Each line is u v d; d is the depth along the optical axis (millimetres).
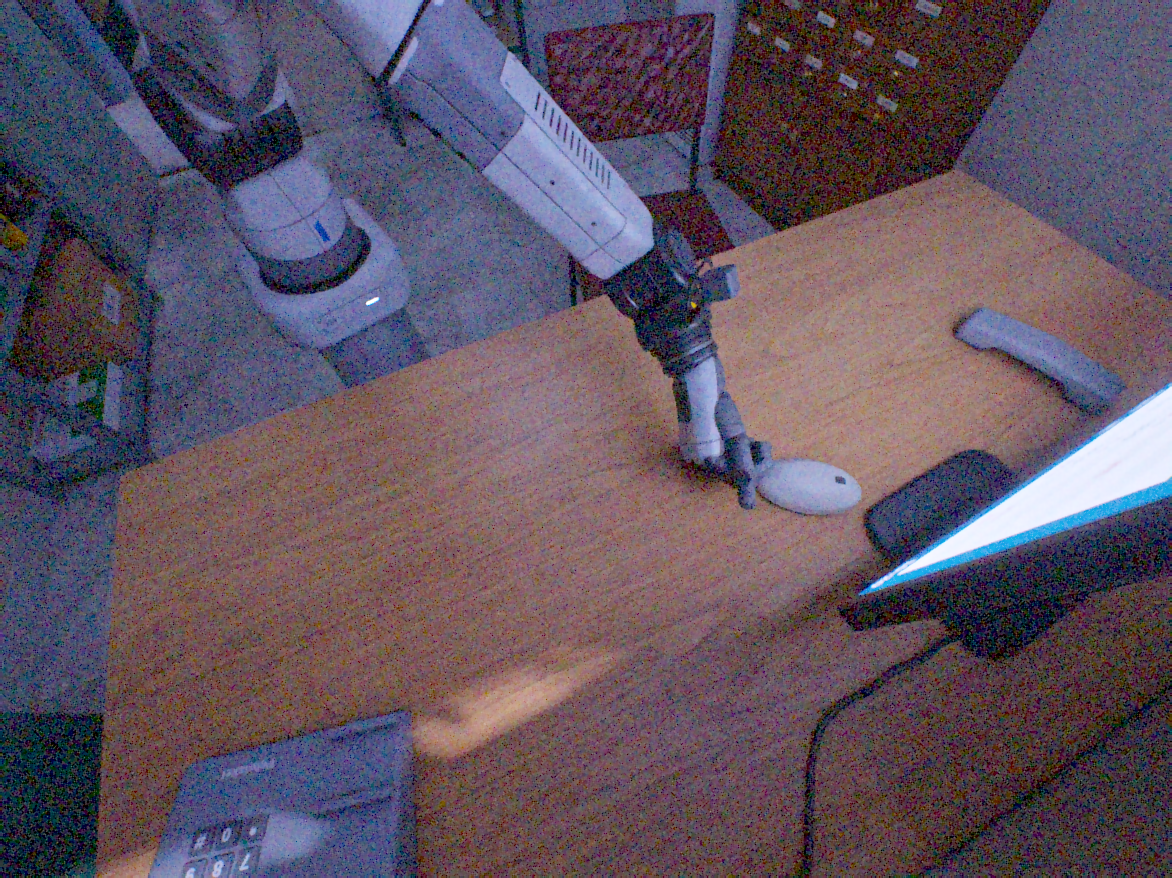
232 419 1523
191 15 302
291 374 1611
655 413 560
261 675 429
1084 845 285
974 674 404
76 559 1293
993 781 364
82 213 1704
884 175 1359
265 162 533
